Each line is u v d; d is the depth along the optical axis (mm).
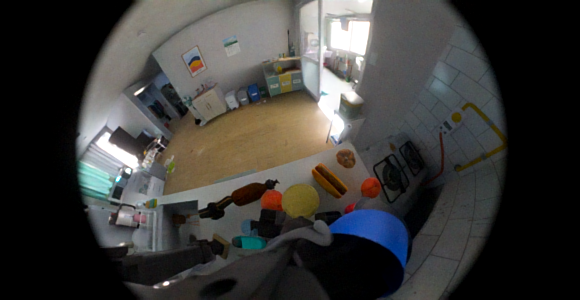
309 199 218
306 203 214
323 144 1507
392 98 546
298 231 59
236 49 1357
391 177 353
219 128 1946
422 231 139
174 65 882
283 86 2155
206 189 388
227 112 2243
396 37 230
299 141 1568
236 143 1660
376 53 456
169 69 863
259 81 2209
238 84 2064
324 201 344
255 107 2168
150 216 230
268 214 165
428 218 161
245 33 1135
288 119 1842
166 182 1281
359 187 352
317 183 384
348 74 2743
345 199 337
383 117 719
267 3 705
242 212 337
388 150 456
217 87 1770
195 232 391
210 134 1889
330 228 57
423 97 282
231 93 1987
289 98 2228
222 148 1635
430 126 291
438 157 257
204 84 1642
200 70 1333
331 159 432
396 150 448
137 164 1204
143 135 1232
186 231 379
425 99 273
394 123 614
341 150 422
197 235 381
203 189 388
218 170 1406
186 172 1412
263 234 141
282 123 1799
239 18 822
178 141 1998
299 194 227
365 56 572
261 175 419
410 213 308
